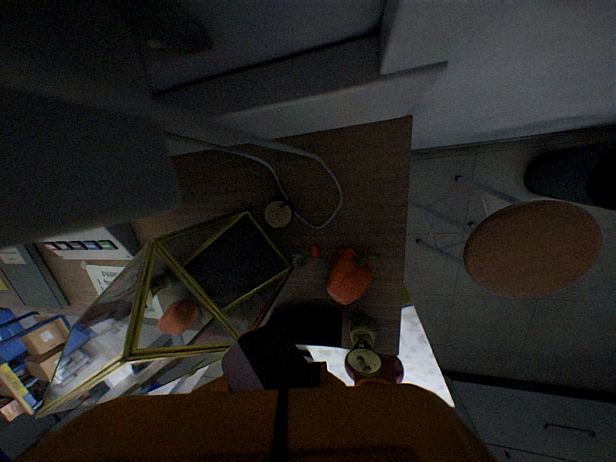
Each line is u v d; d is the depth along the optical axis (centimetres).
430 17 7.3
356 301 36.7
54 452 7.8
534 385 127.1
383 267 33.2
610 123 71.6
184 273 19.3
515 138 85.1
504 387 127.8
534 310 114.2
